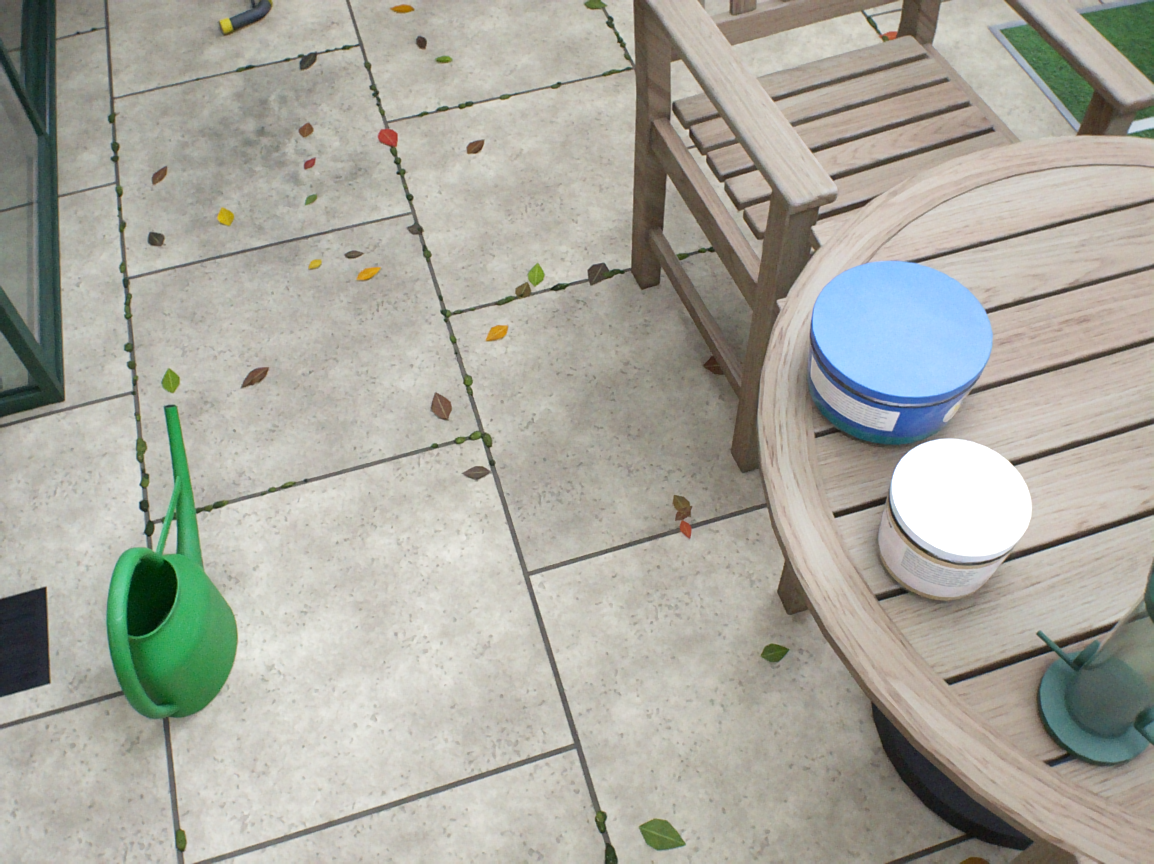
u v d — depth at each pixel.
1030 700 0.937
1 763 1.657
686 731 1.663
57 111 2.535
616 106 2.492
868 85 1.829
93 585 1.829
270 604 1.801
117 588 1.487
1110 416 1.102
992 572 0.955
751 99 1.482
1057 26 1.561
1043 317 1.177
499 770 1.636
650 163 1.904
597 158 2.396
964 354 1.029
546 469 1.938
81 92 2.571
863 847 1.561
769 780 1.619
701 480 1.917
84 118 2.516
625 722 1.673
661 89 1.787
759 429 1.105
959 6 2.677
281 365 2.087
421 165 2.396
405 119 2.483
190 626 1.603
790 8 1.792
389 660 1.740
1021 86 2.500
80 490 1.937
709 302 2.152
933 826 1.575
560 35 2.645
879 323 1.053
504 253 2.241
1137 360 1.142
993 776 0.899
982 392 1.123
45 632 1.778
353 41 2.651
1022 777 0.898
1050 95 2.474
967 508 0.929
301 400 2.038
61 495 1.932
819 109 1.798
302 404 2.033
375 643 1.757
